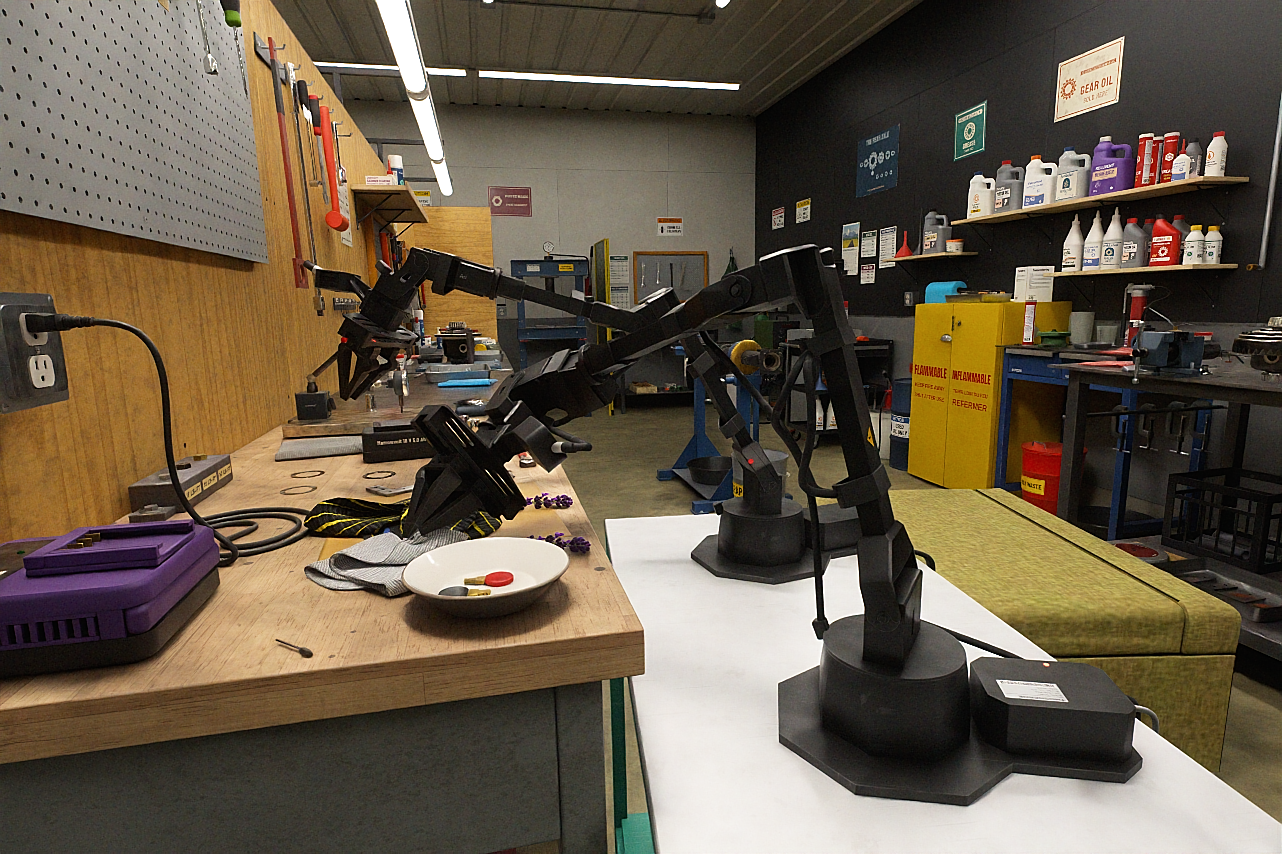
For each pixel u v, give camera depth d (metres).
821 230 6.470
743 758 0.605
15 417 0.690
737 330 8.172
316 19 4.963
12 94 0.679
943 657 0.607
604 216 7.608
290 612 0.586
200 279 1.168
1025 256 4.077
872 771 0.572
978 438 3.882
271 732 0.522
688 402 8.176
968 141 4.485
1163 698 1.624
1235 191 2.931
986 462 3.831
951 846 0.503
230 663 0.503
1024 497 3.628
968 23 4.424
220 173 1.225
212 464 0.981
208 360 1.181
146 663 0.505
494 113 7.183
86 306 0.826
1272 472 2.855
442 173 4.317
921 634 0.650
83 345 0.815
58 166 0.747
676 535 1.190
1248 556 2.472
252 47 1.528
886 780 0.561
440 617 0.571
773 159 7.411
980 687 0.620
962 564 1.839
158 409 0.991
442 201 7.213
